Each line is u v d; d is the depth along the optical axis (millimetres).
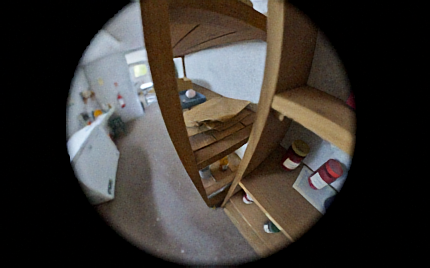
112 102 2013
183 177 1255
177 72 1439
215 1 77
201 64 754
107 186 792
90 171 621
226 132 347
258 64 343
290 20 55
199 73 846
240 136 334
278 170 279
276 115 130
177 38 271
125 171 1222
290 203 179
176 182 1185
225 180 580
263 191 231
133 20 613
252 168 269
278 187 230
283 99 95
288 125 280
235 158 715
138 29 880
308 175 231
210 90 760
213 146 303
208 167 608
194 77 979
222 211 867
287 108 94
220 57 525
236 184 297
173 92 129
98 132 1018
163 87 117
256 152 188
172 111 143
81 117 1064
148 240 514
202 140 320
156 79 107
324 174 155
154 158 1509
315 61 159
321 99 105
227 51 456
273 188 231
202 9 79
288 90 126
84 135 743
